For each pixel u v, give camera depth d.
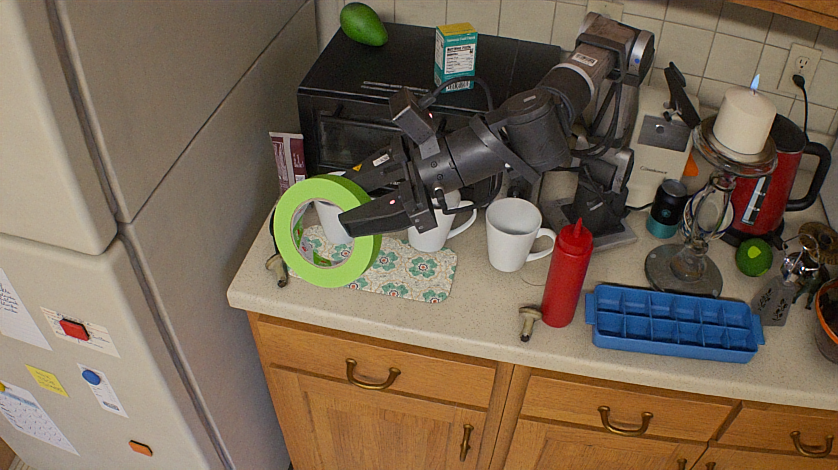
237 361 1.224
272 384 1.269
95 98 0.668
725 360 0.955
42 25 0.551
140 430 1.089
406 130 0.640
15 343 0.989
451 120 1.034
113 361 0.919
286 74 1.224
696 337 0.992
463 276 1.083
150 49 0.757
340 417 1.259
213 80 0.941
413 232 1.088
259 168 1.183
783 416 0.971
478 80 0.669
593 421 1.081
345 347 1.080
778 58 1.179
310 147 1.135
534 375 1.025
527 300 1.049
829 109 1.219
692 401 0.988
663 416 1.032
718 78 1.250
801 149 1.020
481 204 0.666
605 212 1.113
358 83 1.077
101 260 0.756
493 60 1.143
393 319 1.016
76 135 0.647
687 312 1.029
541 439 1.156
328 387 1.186
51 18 0.573
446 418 1.171
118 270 0.777
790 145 1.012
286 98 1.249
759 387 0.930
